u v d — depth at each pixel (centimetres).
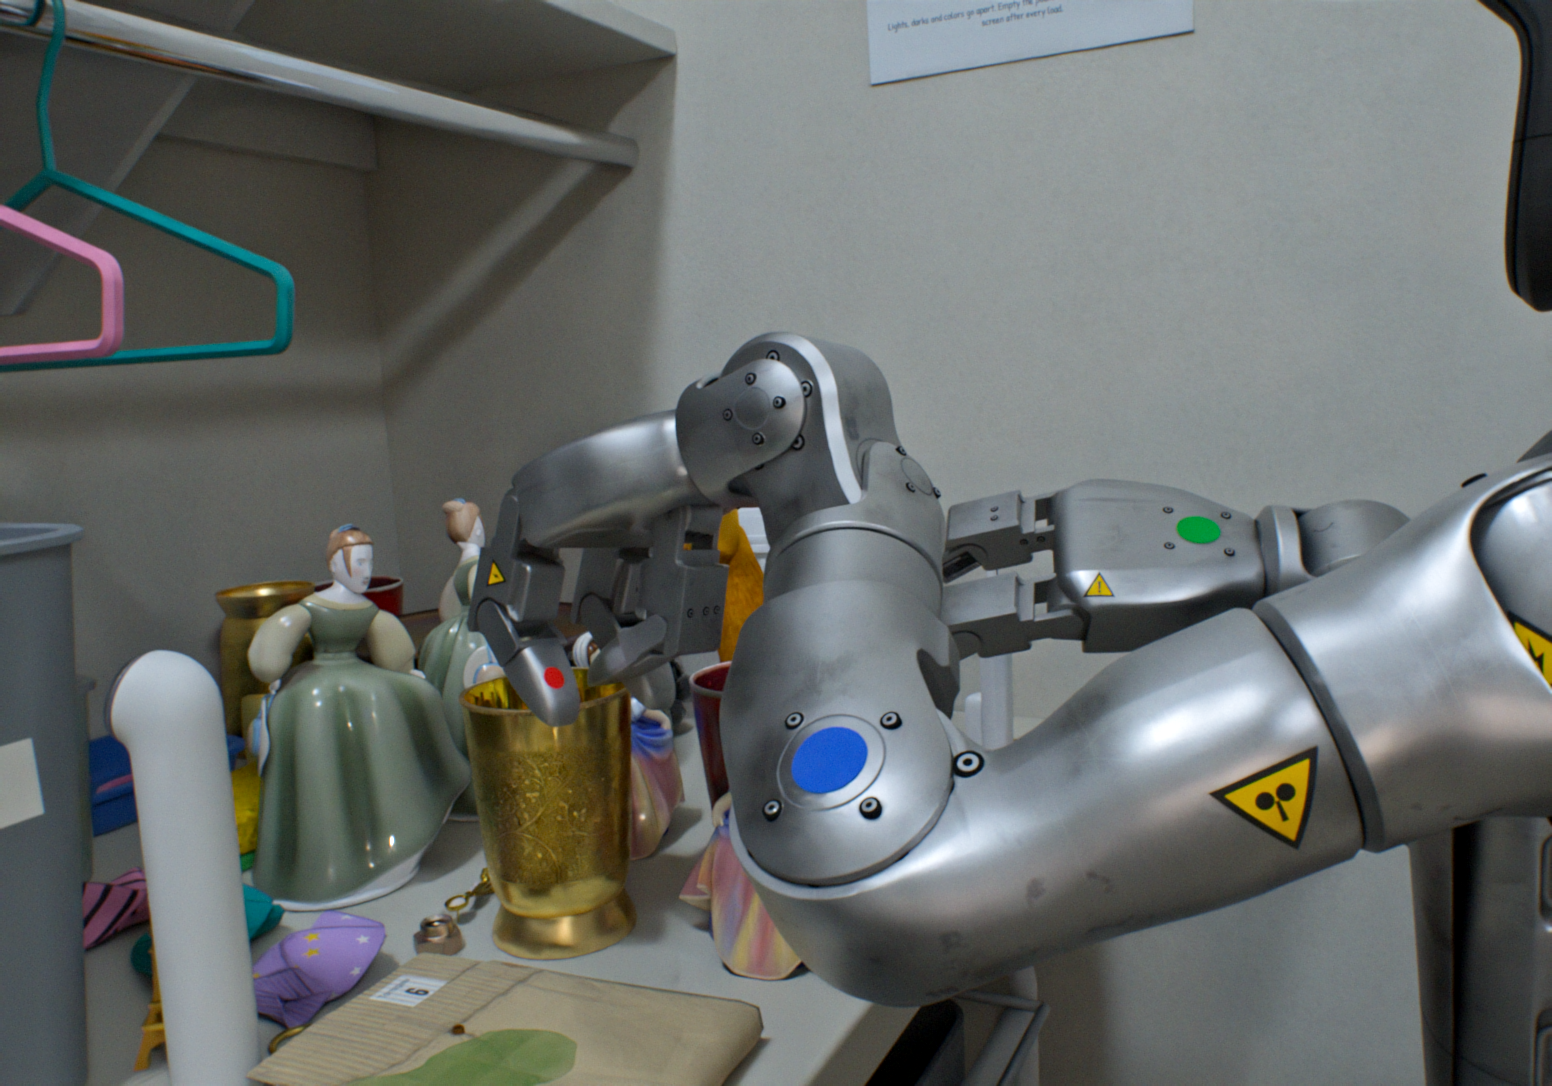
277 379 99.4
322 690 61.0
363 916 59.9
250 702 83.2
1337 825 28.3
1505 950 36.9
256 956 56.2
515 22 82.1
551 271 100.3
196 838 42.6
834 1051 46.5
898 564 38.7
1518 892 36.4
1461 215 72.4
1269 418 78.5
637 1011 46.0
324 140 100.8
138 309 88.3
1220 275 78.5
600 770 54.1
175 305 91.0
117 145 70.6
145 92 69.1
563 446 47.9
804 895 30.3
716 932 52.4
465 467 107.0
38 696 41.7
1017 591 52.8
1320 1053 82.8
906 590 38.1
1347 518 51.5
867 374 44.8
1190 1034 86.5
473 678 71.4
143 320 88.7
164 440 90.4
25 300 76.4
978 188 84.4
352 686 61.7
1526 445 72.6
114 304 43.0
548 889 54.0
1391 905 79.5
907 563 39.1
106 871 67.2
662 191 94.9
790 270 91.2
